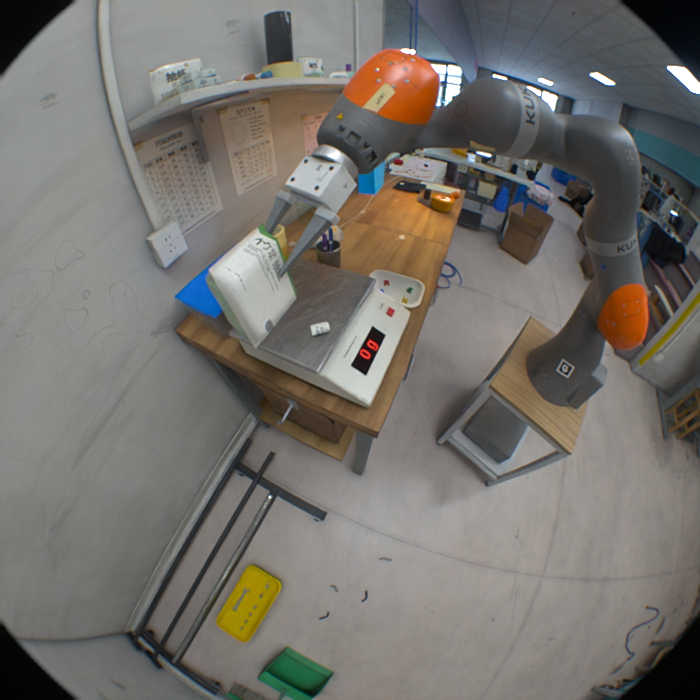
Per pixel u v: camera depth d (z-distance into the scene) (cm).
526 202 252.5
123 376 53.4
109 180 32.4
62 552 29.8
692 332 78.4
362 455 81.6
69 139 18.7
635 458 99.4
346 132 24.7
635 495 84.6
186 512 91.6
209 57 32.7
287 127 72.0
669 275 122.2
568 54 167.5
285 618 74.2
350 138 25.3
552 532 88.1
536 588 71.7
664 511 67.1
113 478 53.3
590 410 126.0
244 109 53.0
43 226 22.7
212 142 51.2
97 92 17.2
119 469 55.5
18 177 12.4
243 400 103.1
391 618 74.5
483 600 74.4
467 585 80.5
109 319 45.6
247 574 85.2
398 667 57.3
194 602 73.0
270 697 43.2
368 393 48.6
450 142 32.4
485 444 102.3
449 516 101.7
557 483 103.3
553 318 174.3
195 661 50.4
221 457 108.8
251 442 125.0
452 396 138.7
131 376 56.0
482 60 522.2
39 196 19.0
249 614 73.2
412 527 100.1
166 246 51.5
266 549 94.1
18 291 21.5
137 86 24.2
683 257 101.2
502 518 97.8
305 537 98.4
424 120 26.6
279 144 73.4
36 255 23.4
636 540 65.9
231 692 38.0
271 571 88.0
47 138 13.9
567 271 216.5
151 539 70.8
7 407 21.2
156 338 61.3
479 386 135.4
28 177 14.6
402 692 46.8
